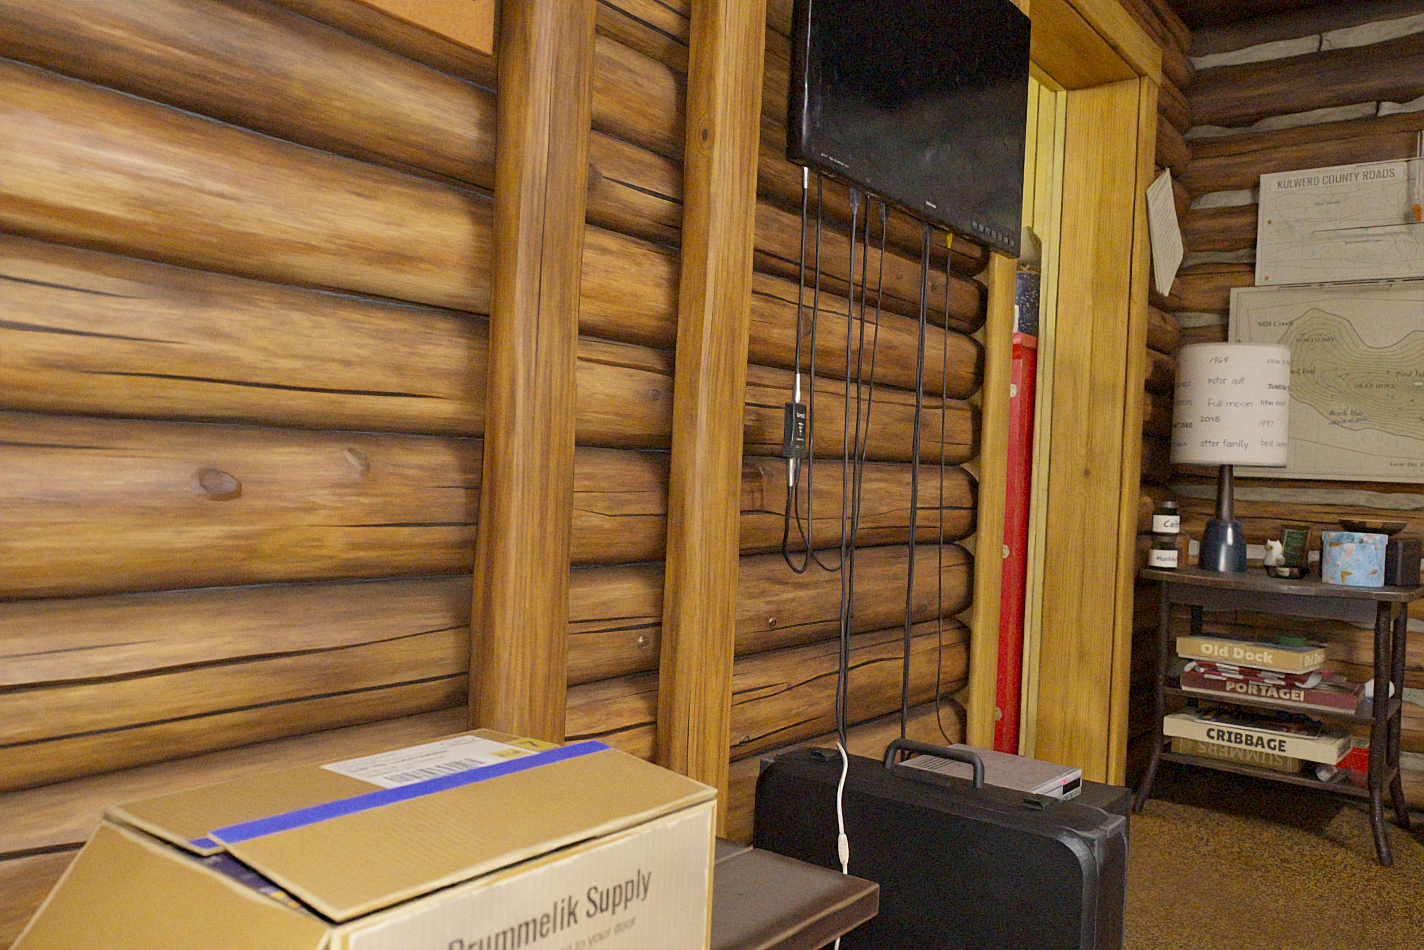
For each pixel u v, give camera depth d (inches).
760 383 65.59
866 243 69.25
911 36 69.19
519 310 46.85
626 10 55.34
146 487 37.04
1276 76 129.53
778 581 67.94
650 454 59.88
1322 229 125.93
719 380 57.80
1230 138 132.89
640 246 57.34
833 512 71.85
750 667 67.07
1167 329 130.55
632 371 56.37
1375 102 124.51
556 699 49.14
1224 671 112.19
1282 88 129.10
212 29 38.24
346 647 43.65
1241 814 117.74
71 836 35.85
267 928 26.54
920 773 57.37
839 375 75.04
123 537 36.54
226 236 39.44
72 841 35.81
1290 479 127.89
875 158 66.26
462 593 49.20
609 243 55.20
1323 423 125.26
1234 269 132.24
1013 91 81.91
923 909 55.66
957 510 86.52
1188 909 90.28
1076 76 116.68
